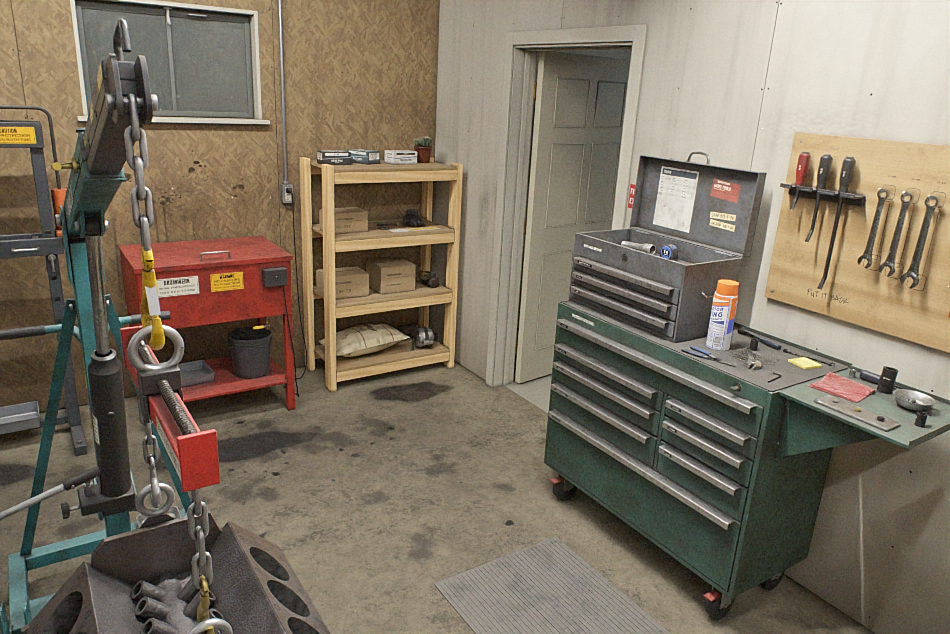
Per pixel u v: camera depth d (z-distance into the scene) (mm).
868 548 2494
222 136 3891
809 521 2579
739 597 2670
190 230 3939
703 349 2512
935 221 2157
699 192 2826
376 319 4780
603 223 4600
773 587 2722
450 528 2990
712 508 2423
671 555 2625
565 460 3091
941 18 2090
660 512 2642
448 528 2989
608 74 4247
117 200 3691
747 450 2275
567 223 4367
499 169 4047
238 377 3920
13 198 3434
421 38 4379
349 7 4076
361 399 4157
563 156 4182
